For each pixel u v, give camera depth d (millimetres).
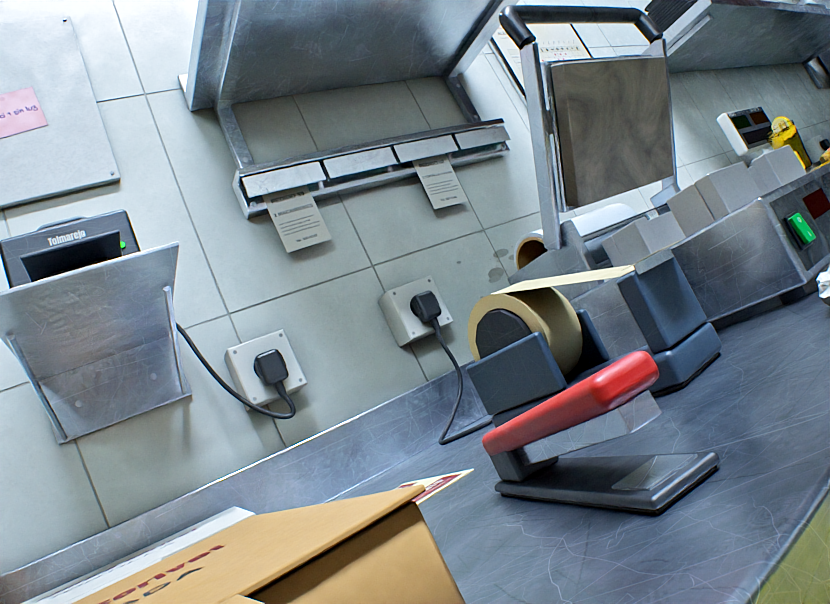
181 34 939
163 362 735
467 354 955
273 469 732
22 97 765
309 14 810
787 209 484
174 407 727
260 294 837
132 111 849
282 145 947
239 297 821
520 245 811
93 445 666
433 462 657
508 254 1075
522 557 232
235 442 746
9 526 592
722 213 536
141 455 688
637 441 320
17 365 658
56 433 646
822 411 212
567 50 1401
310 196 902
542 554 224
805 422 211
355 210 962
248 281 836
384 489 624
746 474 196
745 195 555
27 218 724
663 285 417
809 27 1795
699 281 543
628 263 650
